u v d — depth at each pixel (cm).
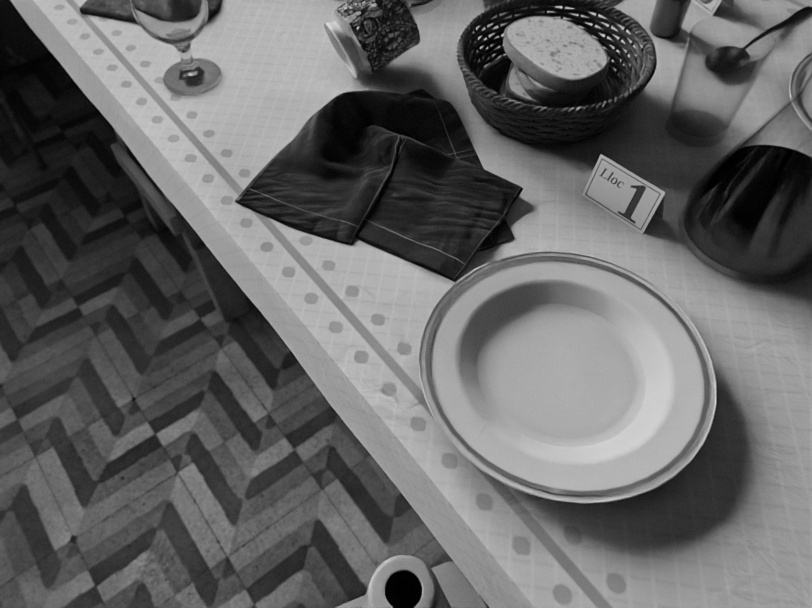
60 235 175.3
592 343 61.7
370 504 131.8
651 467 53.2
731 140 77.6
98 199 182.6
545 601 49.7
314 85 85.9
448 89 84.7
